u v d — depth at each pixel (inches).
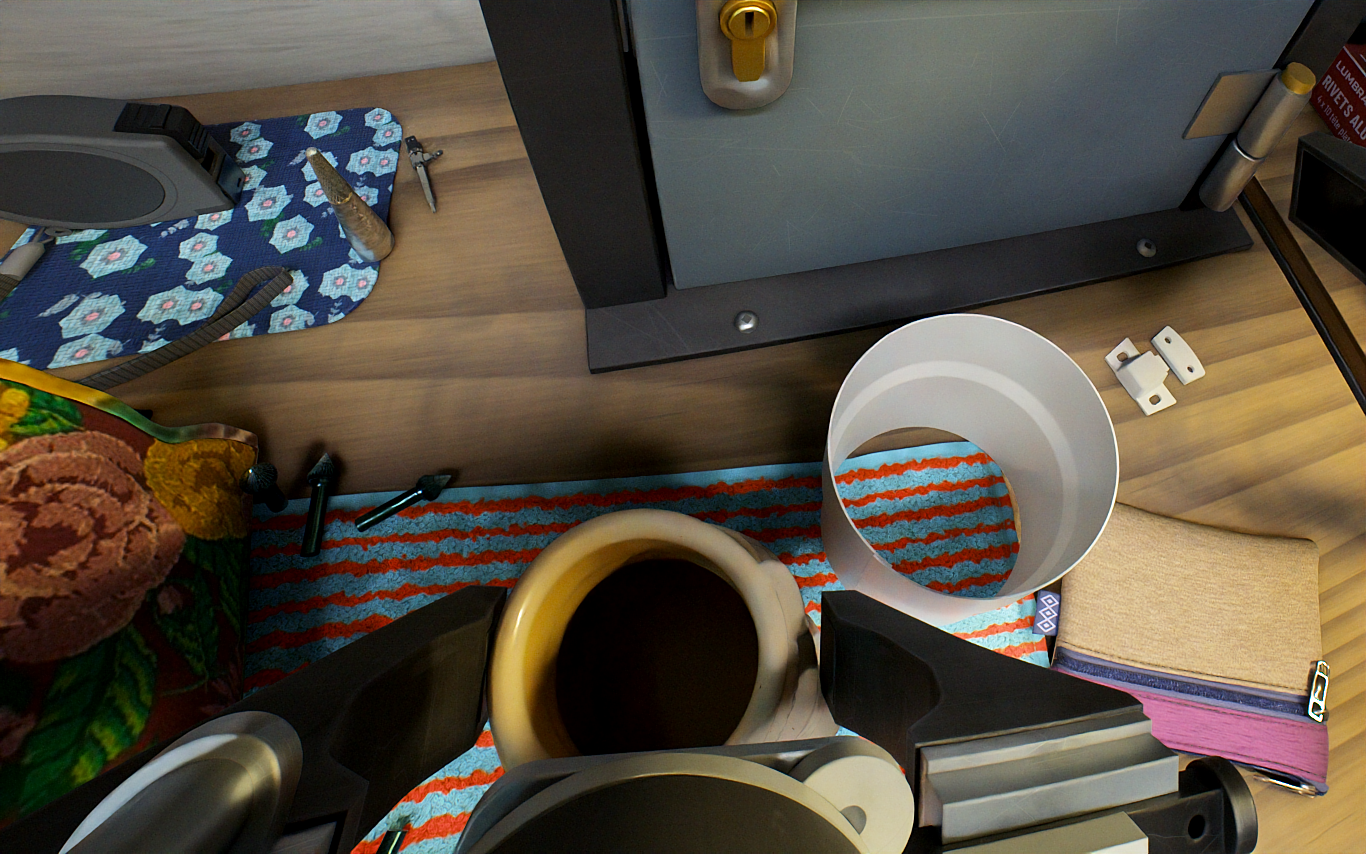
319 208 13.13
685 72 9.36
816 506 11.51
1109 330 14.85
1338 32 13.10
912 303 14.25
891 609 6.30
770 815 2.49
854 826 2.90
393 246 13.07
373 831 7.79
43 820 3.10
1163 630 10.69
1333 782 9.88
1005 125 12.27
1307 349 15.30
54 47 12.97
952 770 3.78
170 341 10.94
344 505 9.89
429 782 8.11
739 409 12.52
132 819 2.55
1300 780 9.63
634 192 10.82
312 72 15.23
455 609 5.18
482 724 5.08
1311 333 15.60
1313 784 9.56
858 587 9.76
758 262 13.27
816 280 14.21
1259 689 10.34
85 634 6.90
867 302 14.09
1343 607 11.69
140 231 12.07
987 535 11.65
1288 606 11.25
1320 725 10.07
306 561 9.32
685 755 2.73
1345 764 10.06
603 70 8.90
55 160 10.61
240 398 10.67
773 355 13.30
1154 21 11.32
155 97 14.34
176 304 11.35
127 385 10.49
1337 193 7.56
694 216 11.70
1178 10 11.28
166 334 11.00
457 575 9.67
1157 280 15.87
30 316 10.86
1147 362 14.07
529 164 14.95
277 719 2.99
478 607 5.29
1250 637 10.81
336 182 11.26
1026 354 10.22
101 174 11.06
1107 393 13.92
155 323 11.08
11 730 6.24
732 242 12.56
